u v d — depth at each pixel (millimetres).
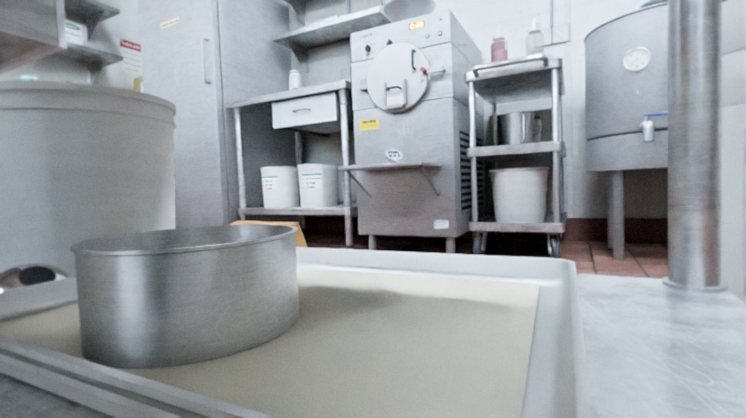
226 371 220
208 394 195
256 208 2375
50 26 897
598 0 2046
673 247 387
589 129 1728
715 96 360
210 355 235
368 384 199
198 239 366
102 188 497
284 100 2211
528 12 2205
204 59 2328
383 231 1937
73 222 482
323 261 505
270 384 203
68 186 478
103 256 227
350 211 2039
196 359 232
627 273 1398
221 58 2393
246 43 2575
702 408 185
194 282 230
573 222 2155
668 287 385
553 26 2151
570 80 2125
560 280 375
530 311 300
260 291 256
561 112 2070
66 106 469
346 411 176
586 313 321
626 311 322
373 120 1926
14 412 205
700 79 360
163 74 2568
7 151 464
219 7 2382
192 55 2428
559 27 2126
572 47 2114
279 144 2852
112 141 502
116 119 505
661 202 1971
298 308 311
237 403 186
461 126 1866
